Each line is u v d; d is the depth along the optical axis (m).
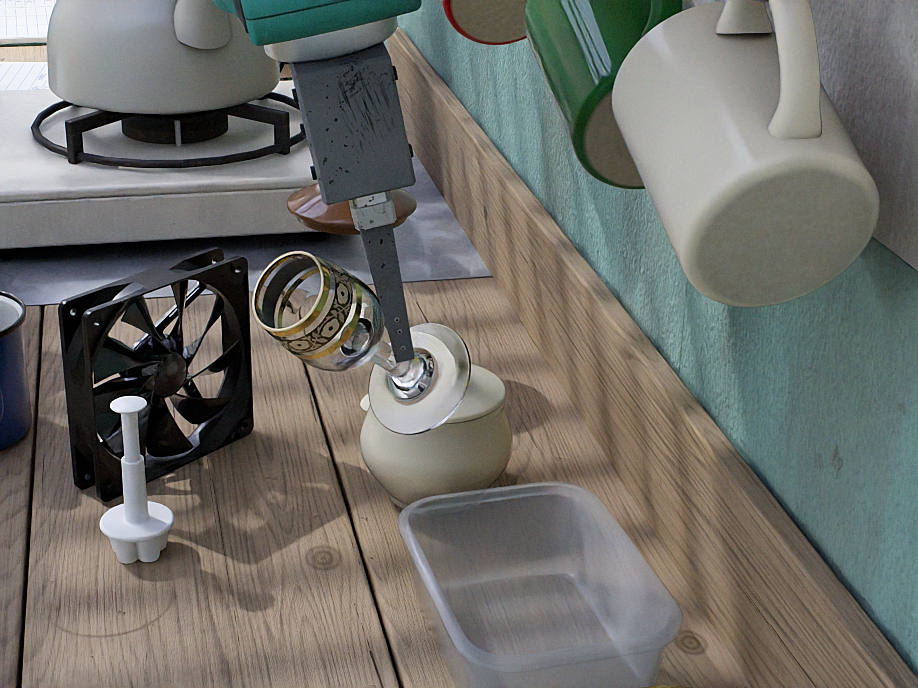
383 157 0.624
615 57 0.668
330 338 0.668
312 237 1.273
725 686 0.744
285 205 1.238
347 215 0.981
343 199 0.629
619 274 0.956
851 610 0.647
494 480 0.877
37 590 0.805
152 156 1.272
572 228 1.050
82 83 1.257
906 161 0.596
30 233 1.202
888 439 0.626
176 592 0.806
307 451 0.949
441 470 0.852
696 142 0.559
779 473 0.736
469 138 1.260
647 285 0.906
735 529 0.748
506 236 1.160
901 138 0.599
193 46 1.235
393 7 0.549
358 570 0.829
